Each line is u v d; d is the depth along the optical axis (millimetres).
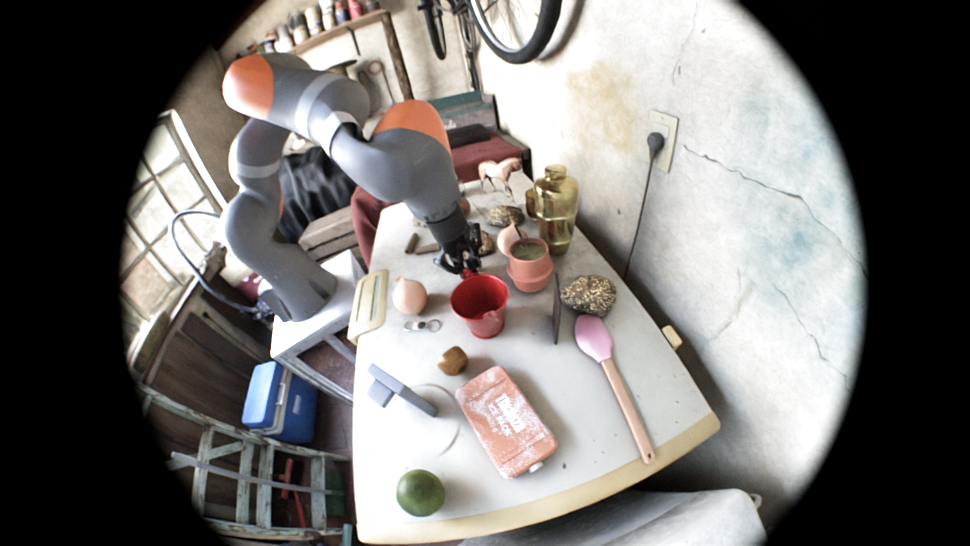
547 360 427
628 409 330
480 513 269
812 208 151
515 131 1244
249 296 1264
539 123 919
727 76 192
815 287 167
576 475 288
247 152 343
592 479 279
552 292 531
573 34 459
